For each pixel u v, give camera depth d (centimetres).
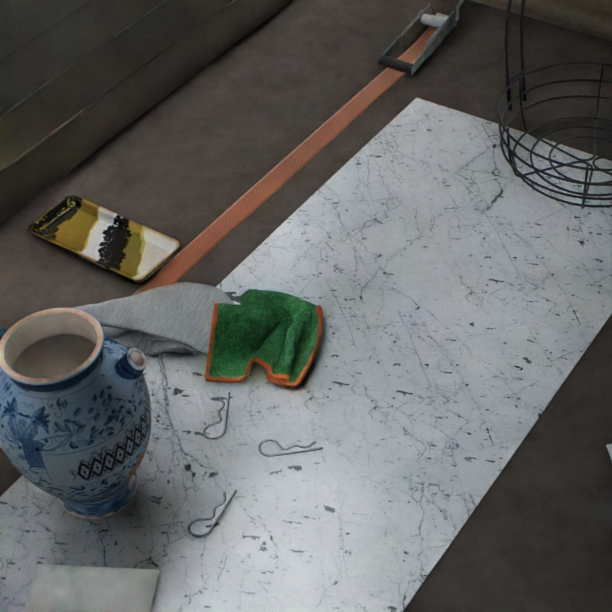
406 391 142.7
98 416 115.3
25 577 124.6
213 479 133.6
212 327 144.0
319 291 154.7
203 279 156.8
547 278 156.4
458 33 199.0
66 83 164.4
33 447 115.0
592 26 197.2
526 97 175.9
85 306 150.8
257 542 127.8
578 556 126.9
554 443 137.6
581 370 145.5
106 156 175.6
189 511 130.6
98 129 174.4
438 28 193.0
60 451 115.2
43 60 158.6
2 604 122.3
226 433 138.2
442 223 164.1
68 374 112.4
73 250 158.3
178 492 132.4
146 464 135.1
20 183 164.2
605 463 135.6
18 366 123.6
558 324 150.5
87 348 126.4
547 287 155.2
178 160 174.7
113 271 156.0
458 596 123.5
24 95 158.1
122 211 166.7
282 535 128.4
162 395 142.3
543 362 146.0
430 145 176.5
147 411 122.0
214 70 191.5
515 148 173.9
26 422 114.2
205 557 126.5
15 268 158.6
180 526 129.2
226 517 130.0
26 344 118.5
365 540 128.0
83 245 160.8
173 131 179.8
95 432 115.5
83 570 124.2
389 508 130.9
